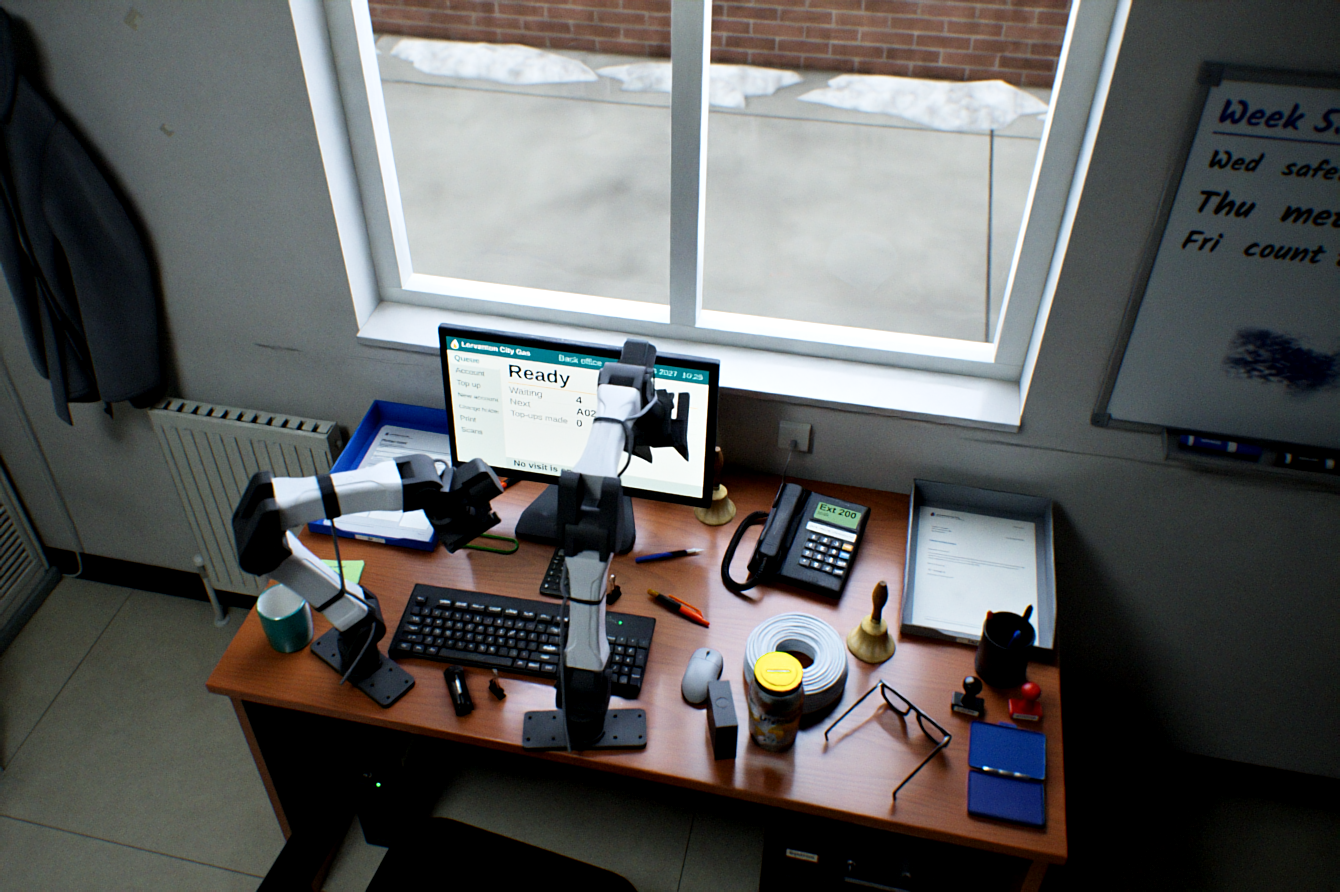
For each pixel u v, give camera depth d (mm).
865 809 1783
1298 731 2483
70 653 3004
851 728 1891
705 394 2004
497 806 2651
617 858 2551
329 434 2491
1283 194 1744
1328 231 1764
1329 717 2435
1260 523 2158
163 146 2198
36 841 2608
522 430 2145
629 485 2158
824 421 2245
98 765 2753
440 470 2355
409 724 1915
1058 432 2134
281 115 2091
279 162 2158
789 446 2286
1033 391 2090
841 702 1928
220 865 2559
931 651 2004
